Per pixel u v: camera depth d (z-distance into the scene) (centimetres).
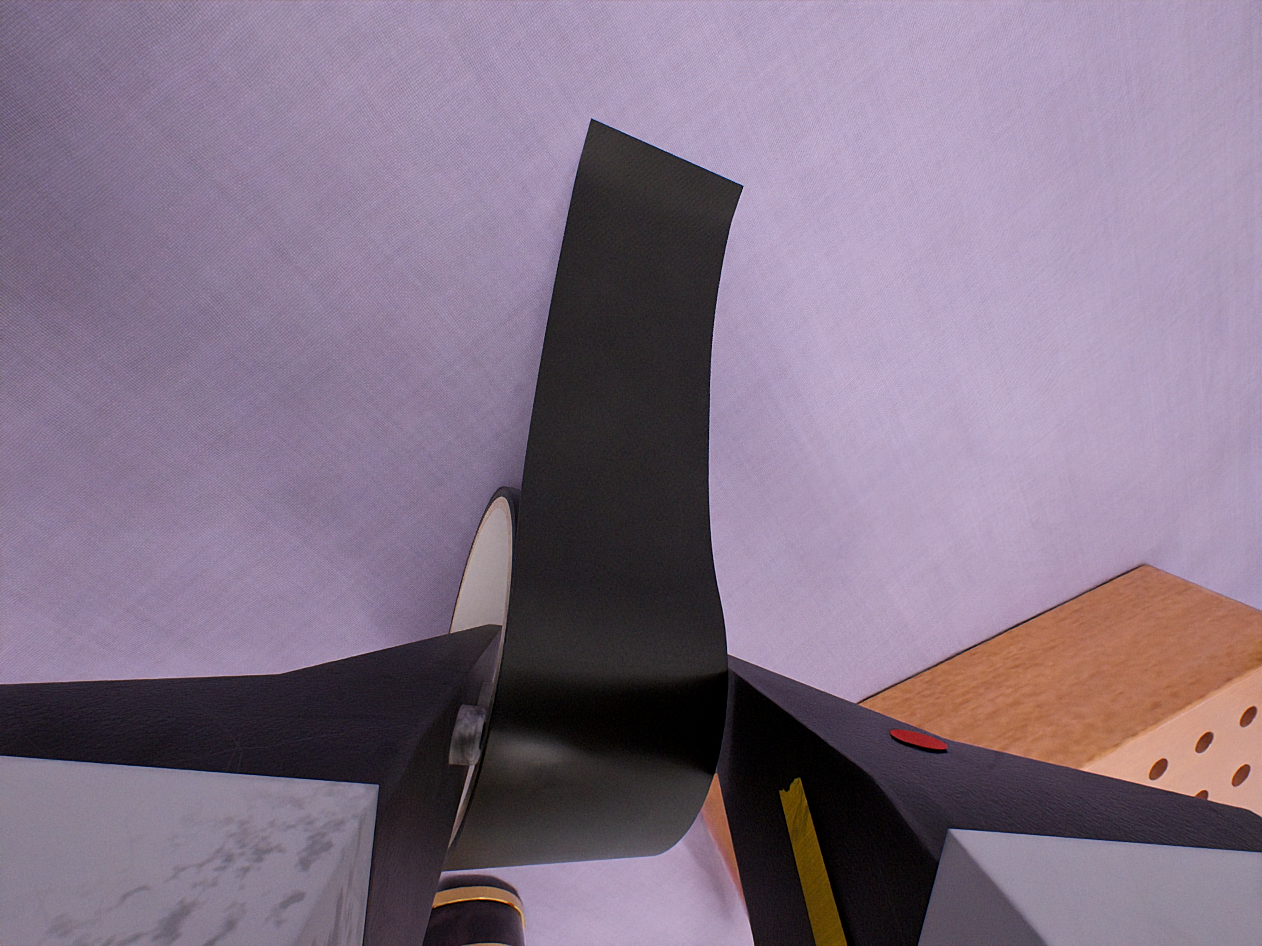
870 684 18.3
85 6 7.4
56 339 8.5
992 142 12.4
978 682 17.9
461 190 9.5
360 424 10.4
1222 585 23.6
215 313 9.0
